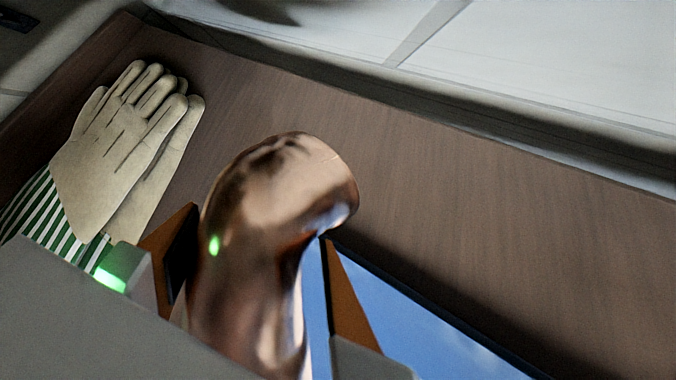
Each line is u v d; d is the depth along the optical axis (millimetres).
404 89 205
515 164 119
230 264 59
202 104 213
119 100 238
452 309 98
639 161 140
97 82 302
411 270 109
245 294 56
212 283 59
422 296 102
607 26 72
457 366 84
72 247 158
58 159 215
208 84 230
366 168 140
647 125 106
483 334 92
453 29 104
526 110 143
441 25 105
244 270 58
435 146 135
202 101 216
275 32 217
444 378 83
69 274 56
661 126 103
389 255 114
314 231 67
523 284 96
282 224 64
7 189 238
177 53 280
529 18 81
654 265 88
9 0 225
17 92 252
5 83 241
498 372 80
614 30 72
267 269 58
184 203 166
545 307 91
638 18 66
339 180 79
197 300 60
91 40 290
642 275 88
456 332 88
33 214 186
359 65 200
